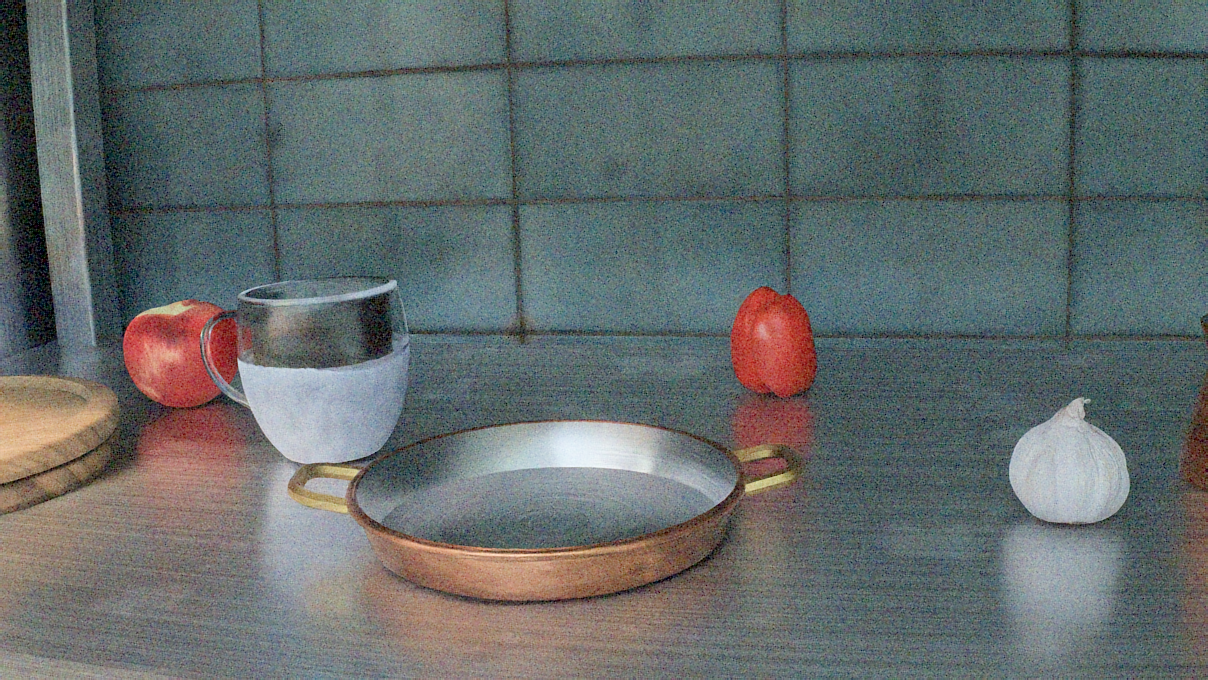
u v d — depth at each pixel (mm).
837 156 819
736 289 853
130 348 687
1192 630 378
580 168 858
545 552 417
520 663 386
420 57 864
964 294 821
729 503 459
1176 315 793
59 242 891
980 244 812
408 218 891
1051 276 806
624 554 428
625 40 832
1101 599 408
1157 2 753
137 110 919
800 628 403
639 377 753
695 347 829
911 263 824
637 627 409
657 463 559
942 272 821
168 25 898
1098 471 461
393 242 898
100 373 809
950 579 435
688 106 833
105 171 936
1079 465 461
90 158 891
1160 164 775
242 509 535
